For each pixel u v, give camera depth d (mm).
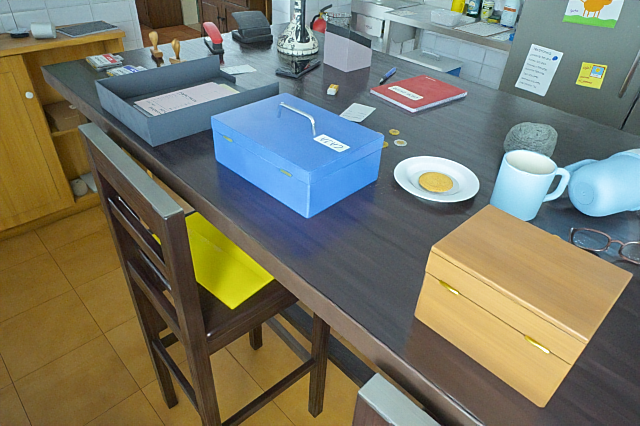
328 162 658
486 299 444
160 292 1040
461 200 722
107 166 865
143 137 869
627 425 438
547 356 417
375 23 3114
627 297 581
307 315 1621
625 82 1827
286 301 1078
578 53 1957
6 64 1861
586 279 439
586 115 2032
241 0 3970
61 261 2135
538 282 433
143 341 1788
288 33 1343
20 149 2048
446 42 3152
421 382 476
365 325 525
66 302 1933
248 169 751
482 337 469
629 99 1885
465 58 3096
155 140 848
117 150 854
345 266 605
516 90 2221
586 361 497
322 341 1297
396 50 3489
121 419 1526
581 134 982
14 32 1946
